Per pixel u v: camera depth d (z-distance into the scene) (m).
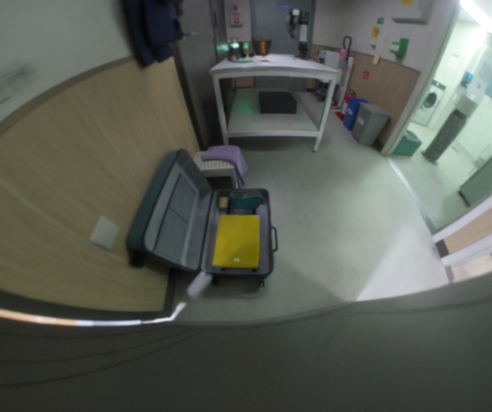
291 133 1.240
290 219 0.994
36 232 0.164
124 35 0.300
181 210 0.811
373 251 0.817
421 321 0.124
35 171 0.162
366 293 0.680
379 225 0.917
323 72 0.801
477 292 0.084
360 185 1.138
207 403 0.075
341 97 1.924
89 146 0.304
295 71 0.826
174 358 0.173
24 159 0.134
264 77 2.423
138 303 0.468
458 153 1.561
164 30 0.332
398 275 0.701
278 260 0.844
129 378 0.088
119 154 0.428
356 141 1.529
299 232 0.937
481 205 0.405
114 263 0.393
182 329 0.427
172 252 0.686
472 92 1.016
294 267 0.814
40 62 0.102
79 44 0.172
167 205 0.704
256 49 1.292
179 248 0.743
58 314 0.170
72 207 0.263
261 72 0.844
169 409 0.059
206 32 0.950
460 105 0.735
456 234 0.585
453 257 0.581
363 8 0.886
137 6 0.226
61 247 0.223
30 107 0.120
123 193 0.457
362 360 0.106
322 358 0.144
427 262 0.703
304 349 0.193
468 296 0.095
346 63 1.495
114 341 0.187
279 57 1.239
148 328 0.373
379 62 1.071
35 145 0.154
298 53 2.008
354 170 1.244
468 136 1.572
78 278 0.255
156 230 0.613
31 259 0.144
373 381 0.066
